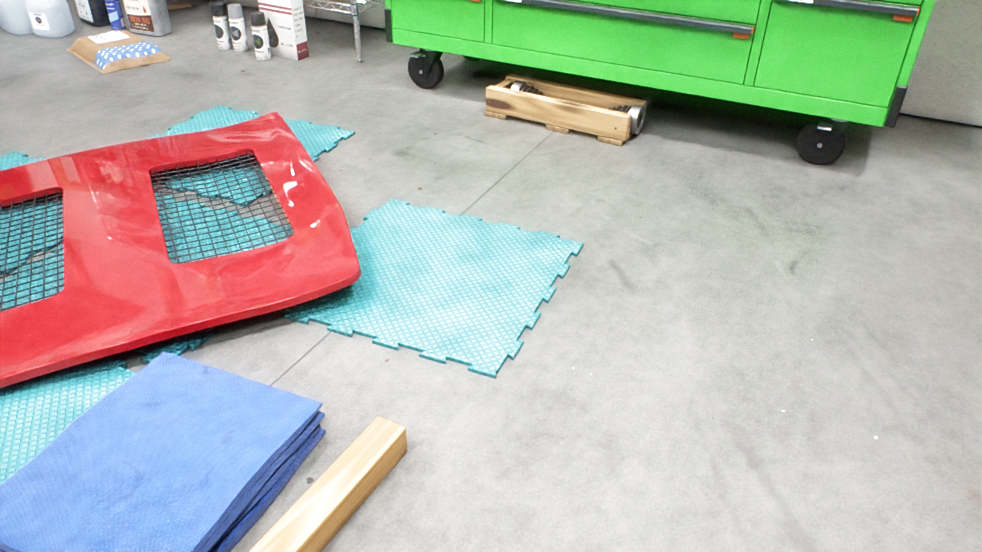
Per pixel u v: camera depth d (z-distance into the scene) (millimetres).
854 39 2231
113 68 3209
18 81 3093
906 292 1901
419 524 1290
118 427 1334
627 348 1697
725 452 1438
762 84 2411
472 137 2680
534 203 2270
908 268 1996
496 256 1997
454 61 3394
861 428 1497
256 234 2074
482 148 2602
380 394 1559
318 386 1577
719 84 2472
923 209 2275
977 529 1298
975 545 1271
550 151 2589
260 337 1711
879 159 2574
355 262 1793
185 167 2419
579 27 2590
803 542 1270
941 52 2749
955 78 2769
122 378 1574
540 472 1390
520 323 1753
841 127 2421
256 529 1276
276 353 1665
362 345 1693
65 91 3004
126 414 1361
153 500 1207
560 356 1670
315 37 3672
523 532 1279
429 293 1849
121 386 1424
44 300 1713
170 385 1432
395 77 3202
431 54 2975
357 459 1325
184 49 3483
